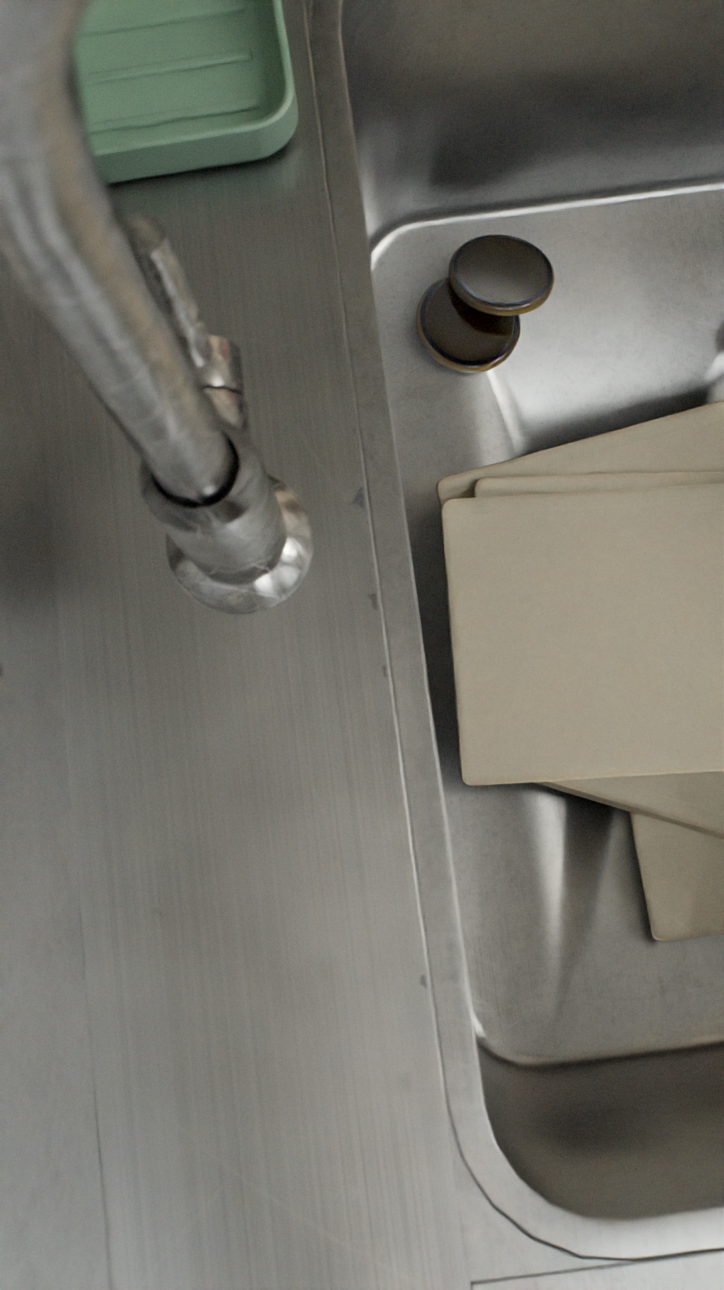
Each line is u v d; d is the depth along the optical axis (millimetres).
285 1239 328
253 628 359
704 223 596
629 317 588
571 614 509
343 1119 334
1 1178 256
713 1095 443
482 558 515
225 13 392
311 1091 335
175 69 388
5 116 128
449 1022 338
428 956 342
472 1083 335
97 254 164
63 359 376
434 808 349
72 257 160
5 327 343
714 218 596
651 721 496
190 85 389
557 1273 325
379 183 546
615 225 597
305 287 379
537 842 542
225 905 345
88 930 344
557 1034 527
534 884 539
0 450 323
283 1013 339
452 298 580
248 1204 330
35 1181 277
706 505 521
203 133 366
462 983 340
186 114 384
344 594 361
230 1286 326
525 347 586
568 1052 525
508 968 533
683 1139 394
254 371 374
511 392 582
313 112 390
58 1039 308
